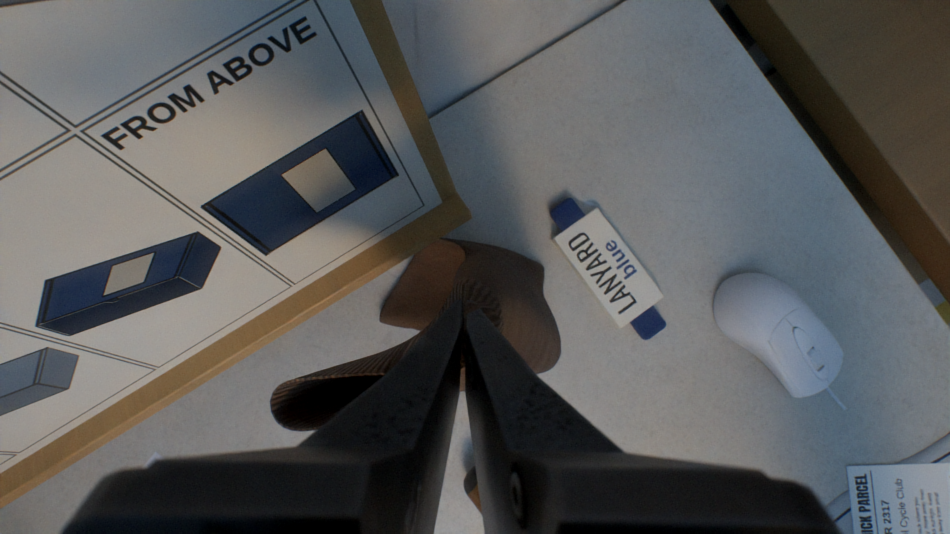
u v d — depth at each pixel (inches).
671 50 16.52
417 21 11.93
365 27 6.70
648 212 15.92
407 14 11.49
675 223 15.87
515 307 6.52
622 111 16.31
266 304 10.45
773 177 15.98
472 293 5.02
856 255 15.66
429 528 3.67
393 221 10.44
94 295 7.90
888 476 14.85
